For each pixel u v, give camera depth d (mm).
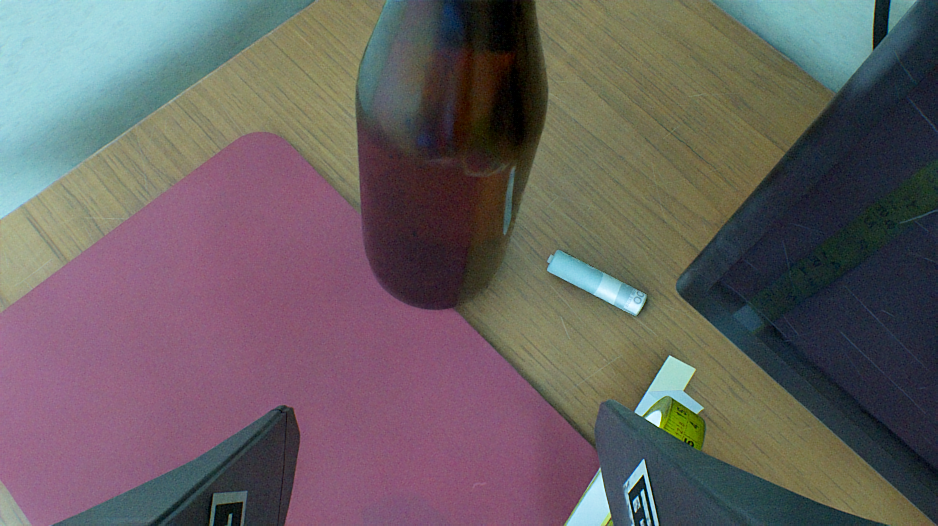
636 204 325
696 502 94
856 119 141
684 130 341
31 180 408
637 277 311
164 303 297
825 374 208
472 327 297
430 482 272
